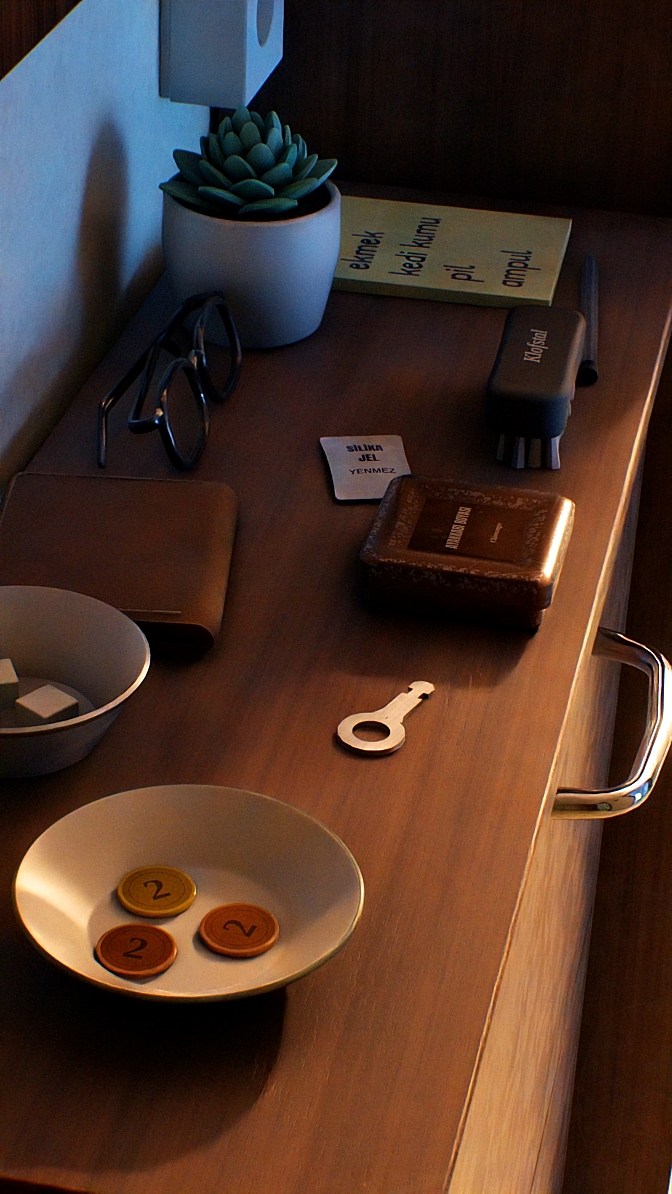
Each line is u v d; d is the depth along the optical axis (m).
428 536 0.974
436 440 1.093
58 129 1.089
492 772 0.878
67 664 0.907
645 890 1.541
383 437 1.087
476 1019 0.765
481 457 1.081
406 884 0.821
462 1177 0.884
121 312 1.232
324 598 0.975
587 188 1.324
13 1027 0.754
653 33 1.275
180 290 1.159
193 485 1.013
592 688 1.221
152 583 0.945
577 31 1.283
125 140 1.195
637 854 1.529
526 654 0.945
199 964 0.770
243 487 1.050
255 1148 0.713
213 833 0.816
